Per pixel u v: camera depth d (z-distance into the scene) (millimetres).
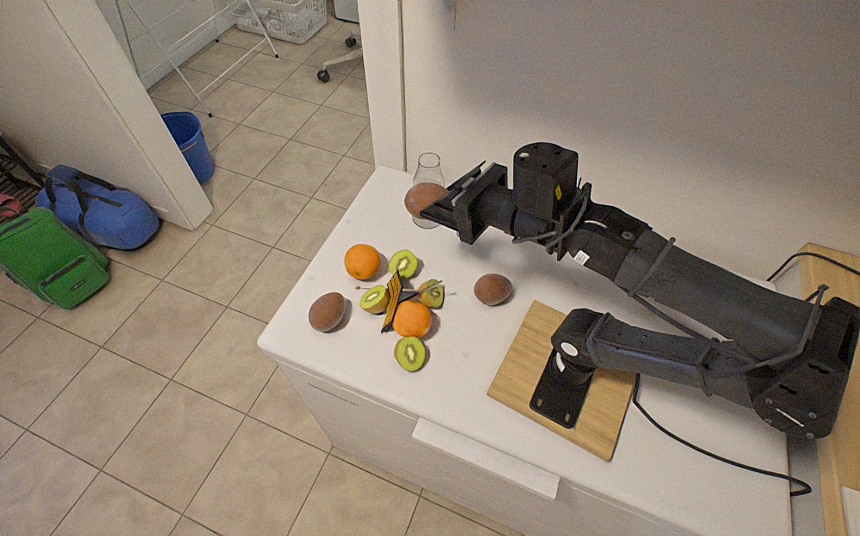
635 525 748
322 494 1407
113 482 1419
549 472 689
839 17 601
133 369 1638
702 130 790
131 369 1638
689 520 638
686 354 522
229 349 1689
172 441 1494
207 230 2025
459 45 845
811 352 386
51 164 2105
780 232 885
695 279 443
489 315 826
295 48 2929
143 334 1720
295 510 1380
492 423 712
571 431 694
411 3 818
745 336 429
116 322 1749
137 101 1558
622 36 723
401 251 851
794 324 402
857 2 583
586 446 681
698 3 650
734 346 496
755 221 888
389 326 811
